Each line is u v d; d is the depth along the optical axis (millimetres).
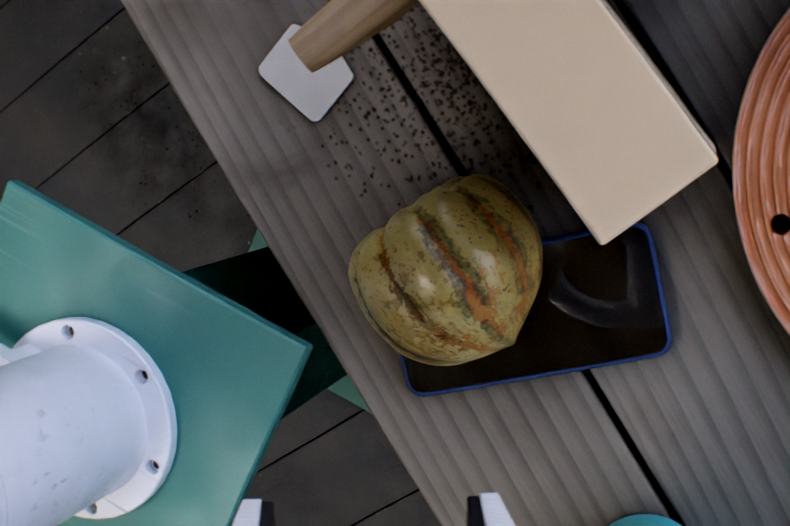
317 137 632
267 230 647
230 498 654
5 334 687
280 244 646
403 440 639
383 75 617
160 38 652
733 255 575
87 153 1645
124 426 629
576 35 409
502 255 522
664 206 583
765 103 543
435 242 519
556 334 598
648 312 582
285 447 1609
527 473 621
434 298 520
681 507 599
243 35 637
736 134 547
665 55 573
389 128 620
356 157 627
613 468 607
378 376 639
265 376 638
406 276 522
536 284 545
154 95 1608
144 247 1635
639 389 598
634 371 598
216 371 647
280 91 632
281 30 631
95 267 662
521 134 420
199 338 647
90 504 620
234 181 650
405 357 623
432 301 521
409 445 639
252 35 636
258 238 1568
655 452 599
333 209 635
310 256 642
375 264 534
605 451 607
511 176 604
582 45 409
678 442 595
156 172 1615
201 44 645
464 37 421
